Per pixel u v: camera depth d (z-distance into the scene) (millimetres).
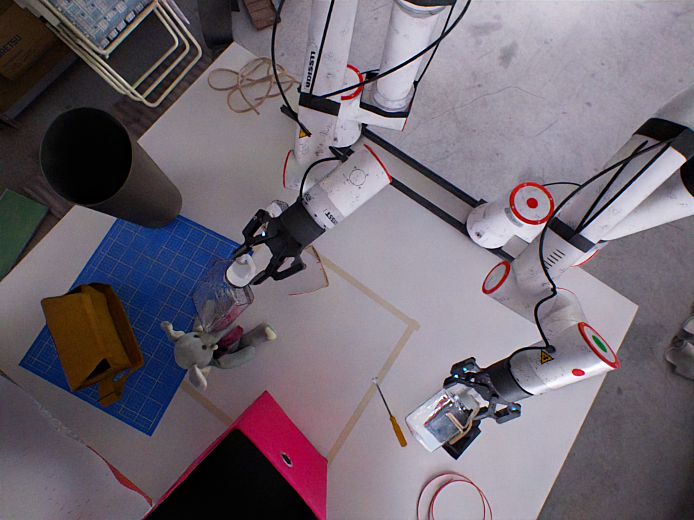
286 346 900
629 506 1655
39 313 896
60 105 2033
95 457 815
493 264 971
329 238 971
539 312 563
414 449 855
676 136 410
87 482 748
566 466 1685
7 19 1737
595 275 1914
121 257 934
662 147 425
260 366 886
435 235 985
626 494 1666
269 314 917
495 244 923
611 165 471
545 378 511
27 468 691
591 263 1929
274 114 1055
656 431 1737
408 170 1029
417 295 943
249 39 2189
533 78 2200
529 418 881
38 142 1974
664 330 1857
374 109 815
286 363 890
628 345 1831
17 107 1918
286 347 899
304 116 544
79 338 733
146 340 887
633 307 958
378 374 892
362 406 873
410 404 878
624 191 456
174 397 862
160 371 872
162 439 839
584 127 2130
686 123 408
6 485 636
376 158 472
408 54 622
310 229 501
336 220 508
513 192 766
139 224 883
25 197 1865
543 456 862
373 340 911
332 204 487
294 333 908
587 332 488
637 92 2204
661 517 1649
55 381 857
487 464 853
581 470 1683
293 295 931
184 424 849
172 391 862
